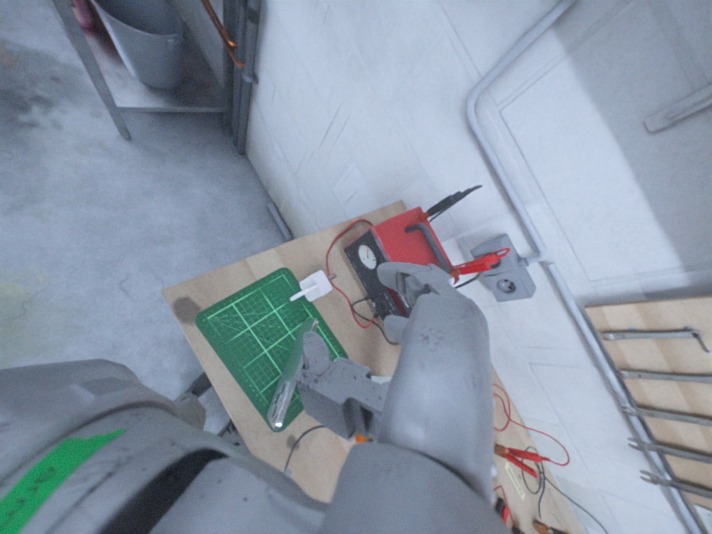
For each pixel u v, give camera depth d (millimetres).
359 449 71
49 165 957
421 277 157
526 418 694
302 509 62
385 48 556
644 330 399
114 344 911
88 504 60
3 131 916
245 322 387
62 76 1061
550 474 697
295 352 382
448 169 563
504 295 532
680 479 449
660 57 303
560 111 387
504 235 518
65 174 974
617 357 443
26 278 843
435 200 623
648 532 565
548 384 599
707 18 272
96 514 58
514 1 375
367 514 54
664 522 530
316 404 117
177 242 1113
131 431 80
